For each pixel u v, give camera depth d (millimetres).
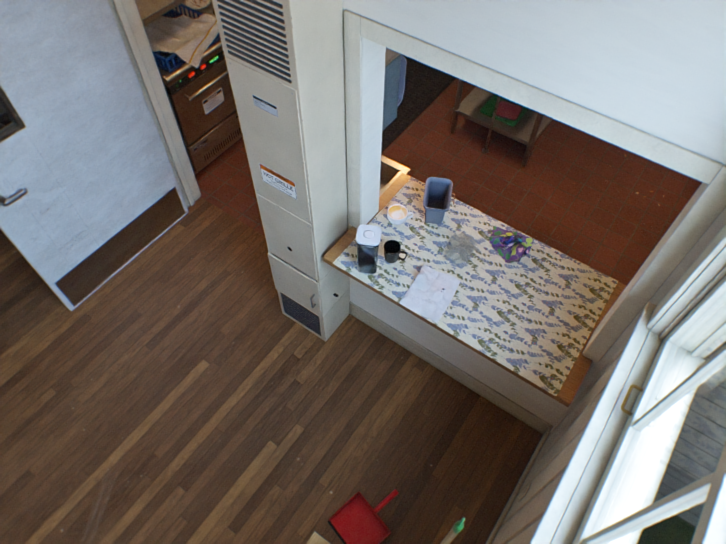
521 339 2422
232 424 3102
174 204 3794
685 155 1501
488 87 1725
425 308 2495
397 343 3401
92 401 3164
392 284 2574
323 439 3063
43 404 3148
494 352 2384
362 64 1992
